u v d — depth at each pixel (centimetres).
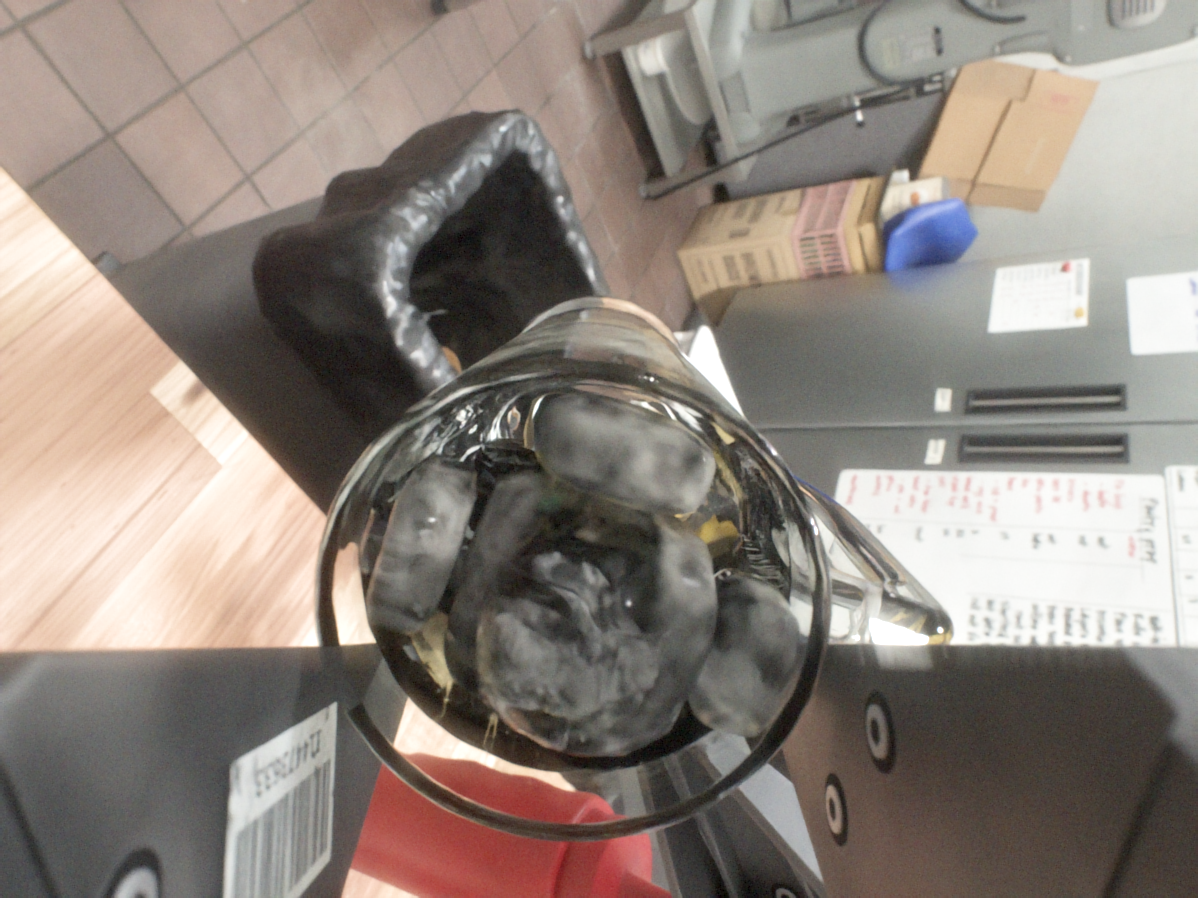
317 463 83.9
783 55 207.3
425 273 85.1
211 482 34.4
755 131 224.1
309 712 9.1
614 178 239.8
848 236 246.9
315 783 9.2
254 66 136.4
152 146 121.5
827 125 265.2
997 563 159.5
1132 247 208.4
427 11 172.0
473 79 184.8
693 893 19.4
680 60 248.8
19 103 106.6
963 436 185.7
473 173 64.5
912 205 243.9
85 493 30.1
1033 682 5.6
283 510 37.4
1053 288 208.8
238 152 133.7
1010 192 266.2
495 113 69.4
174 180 124.3
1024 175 263.6
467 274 83.7
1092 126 312.0
